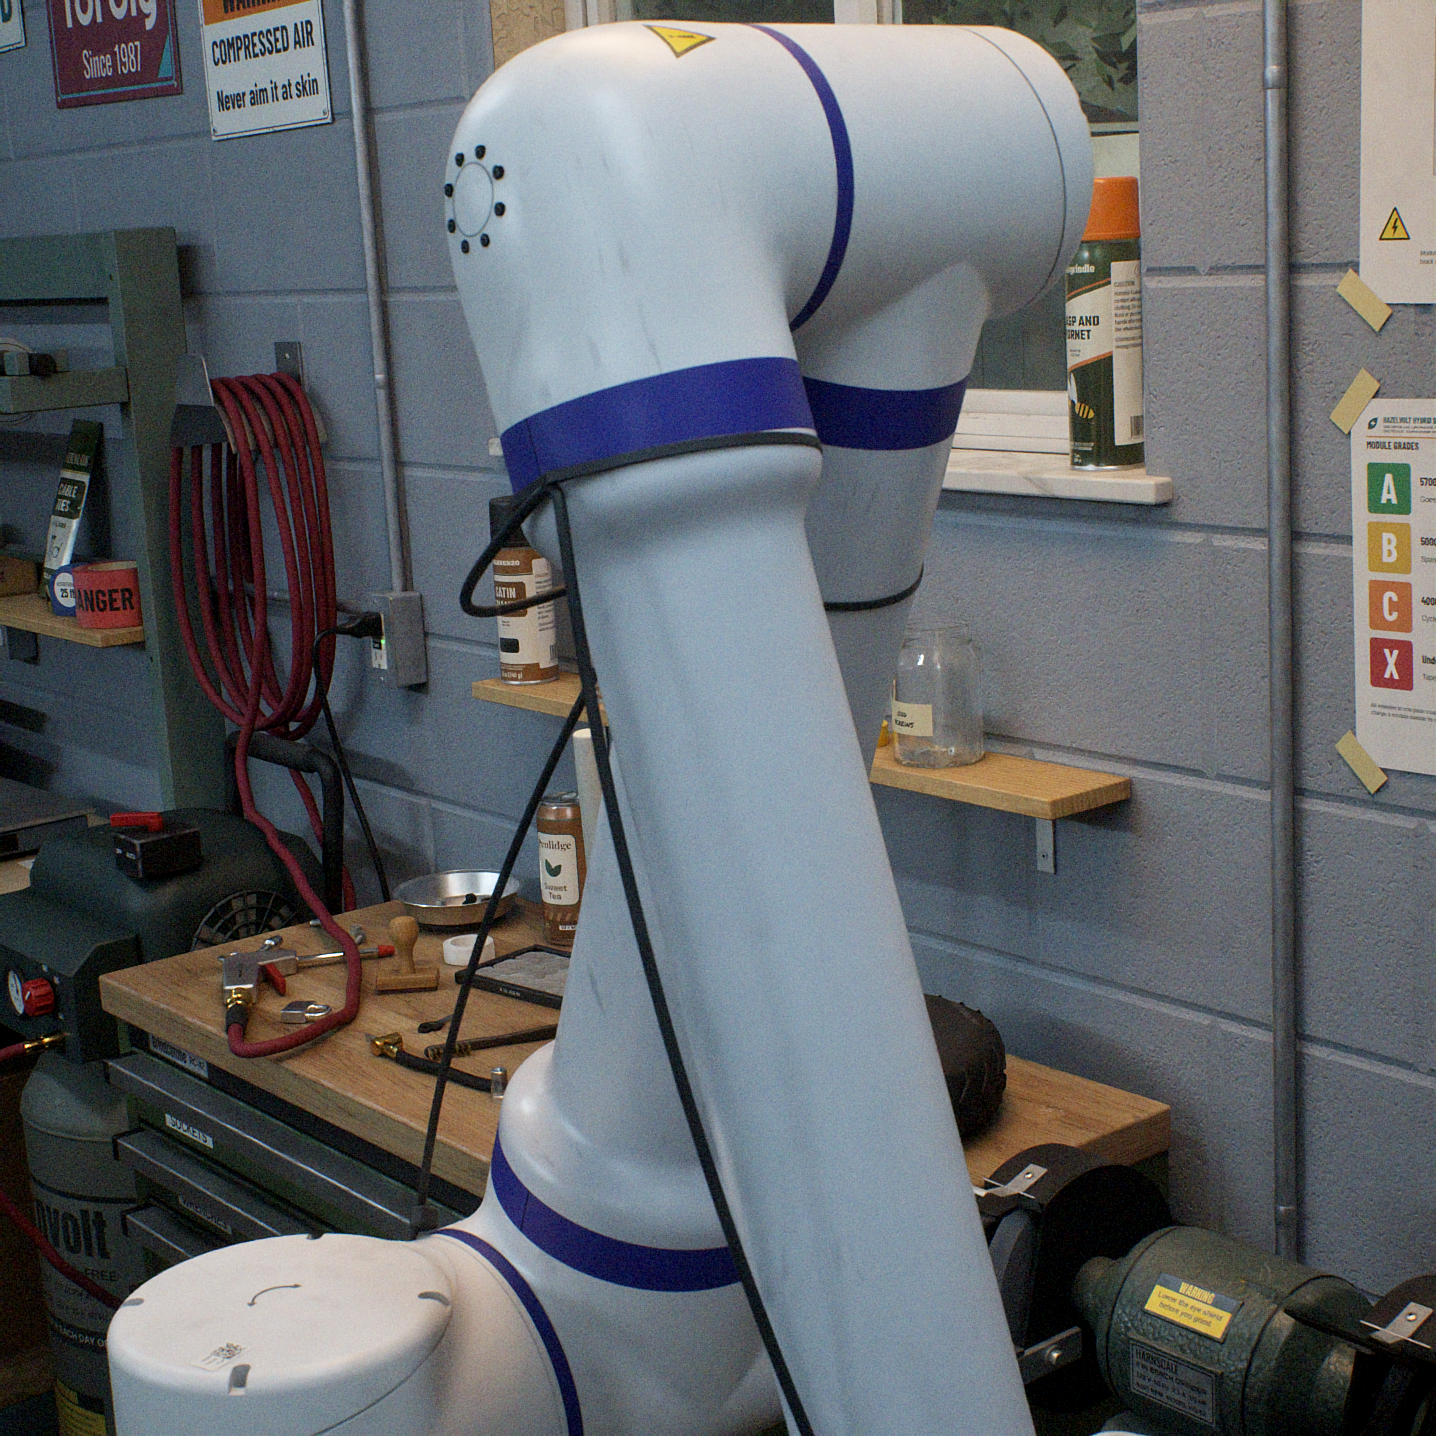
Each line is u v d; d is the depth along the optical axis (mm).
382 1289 1114
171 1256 2492
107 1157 2789
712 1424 1201
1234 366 1879
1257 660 1912
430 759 2928
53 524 3520
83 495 3482
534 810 1067
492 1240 1172
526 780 2769
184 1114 2405
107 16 3240
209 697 3098
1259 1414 1500
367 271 2807
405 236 2770
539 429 838
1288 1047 1937
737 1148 846
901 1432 826
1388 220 1746
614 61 840
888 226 899
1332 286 1796
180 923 2745
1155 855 2033
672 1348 1157
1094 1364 1699
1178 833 2009
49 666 3781
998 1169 1695
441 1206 2100
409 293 2788
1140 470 2010
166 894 2741
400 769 2989
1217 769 1964
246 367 3116
